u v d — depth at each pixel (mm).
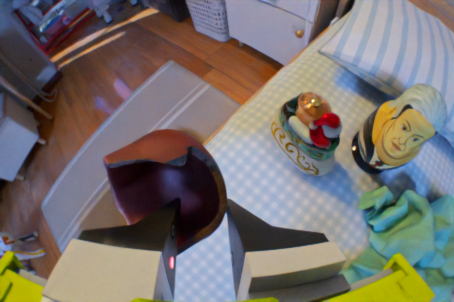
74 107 1078
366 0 322
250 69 1032
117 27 1371
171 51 1146
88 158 917
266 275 56
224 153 308
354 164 283
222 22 982
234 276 85
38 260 716
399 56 235
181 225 140
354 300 52
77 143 969
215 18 1057
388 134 192
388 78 253
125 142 928
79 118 1036
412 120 154
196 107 961
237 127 324
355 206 258
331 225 253
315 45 396
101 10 1250
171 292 71
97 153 922
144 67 1119
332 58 291
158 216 91
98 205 819
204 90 995
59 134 1013
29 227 794
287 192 276
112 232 69
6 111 631
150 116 968
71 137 991
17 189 900
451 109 202
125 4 1546
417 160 270
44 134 1035
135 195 137
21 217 821
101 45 1299
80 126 1011
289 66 380
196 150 106
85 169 895
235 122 332
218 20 971
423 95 140
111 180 121
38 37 1377
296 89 338
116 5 1579
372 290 54
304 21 625
